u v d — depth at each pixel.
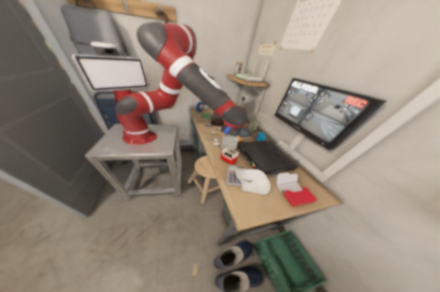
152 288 0.817
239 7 0.990
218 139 1.022
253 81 1.069
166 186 1.415
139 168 1.514
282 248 1.054
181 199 1.312
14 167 0.651
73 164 1.003
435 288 0.445
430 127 0.413
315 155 0.772
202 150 1.461
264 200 0.628
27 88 0.747
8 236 0.949
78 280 0.813
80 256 0.902
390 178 0.507
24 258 0.867
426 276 0.459
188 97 1.396
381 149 0.519
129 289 0.804
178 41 0.462
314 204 0.638
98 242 0.973
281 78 0.926
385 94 0.490
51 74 0.903
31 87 0.768
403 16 0.432
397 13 0.442
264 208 0.595
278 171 0.762
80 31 0.810
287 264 0.975
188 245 1.012
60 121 0.933
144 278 0.848
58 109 0.927
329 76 0.651
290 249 1.036
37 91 0.799
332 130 0.597
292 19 0.790
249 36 1.135
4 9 0.681
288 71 0.866
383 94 0.495
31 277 0.804
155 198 1.293
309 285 0.808
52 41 0.887
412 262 0.484
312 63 0.718
